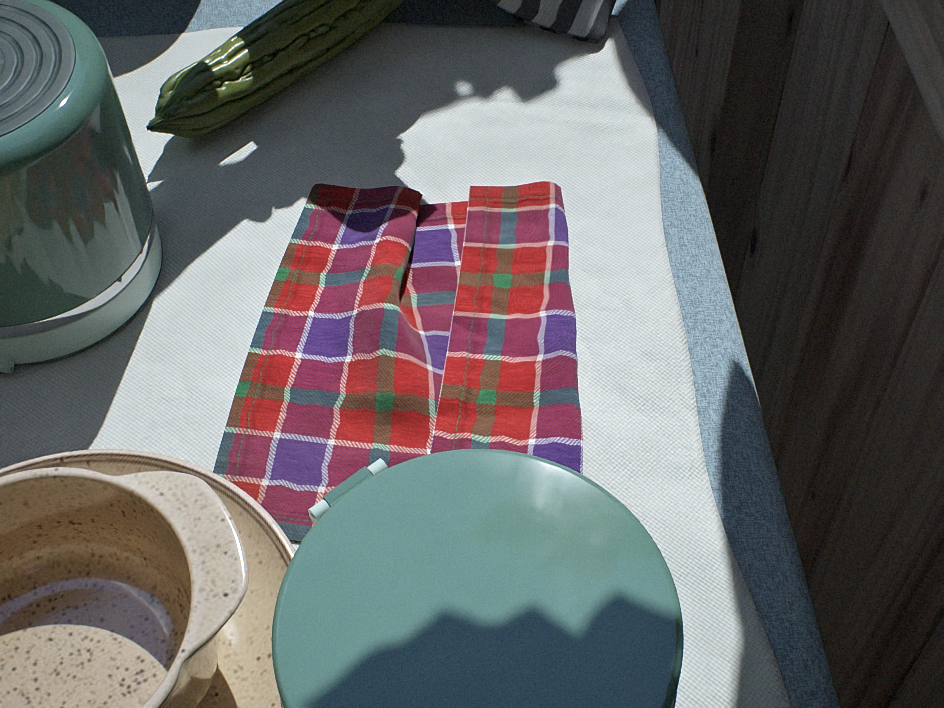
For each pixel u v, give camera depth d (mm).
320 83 646
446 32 670
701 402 522
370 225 576
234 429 514
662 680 326
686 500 492
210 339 545
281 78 625
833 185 858
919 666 764
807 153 911
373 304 535
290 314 551
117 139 500
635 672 327
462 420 513
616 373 531
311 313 551
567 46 661
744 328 1128
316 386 527
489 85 644
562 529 353
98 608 452
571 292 552
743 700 442
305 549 350
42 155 461
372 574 345
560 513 356
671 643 332
